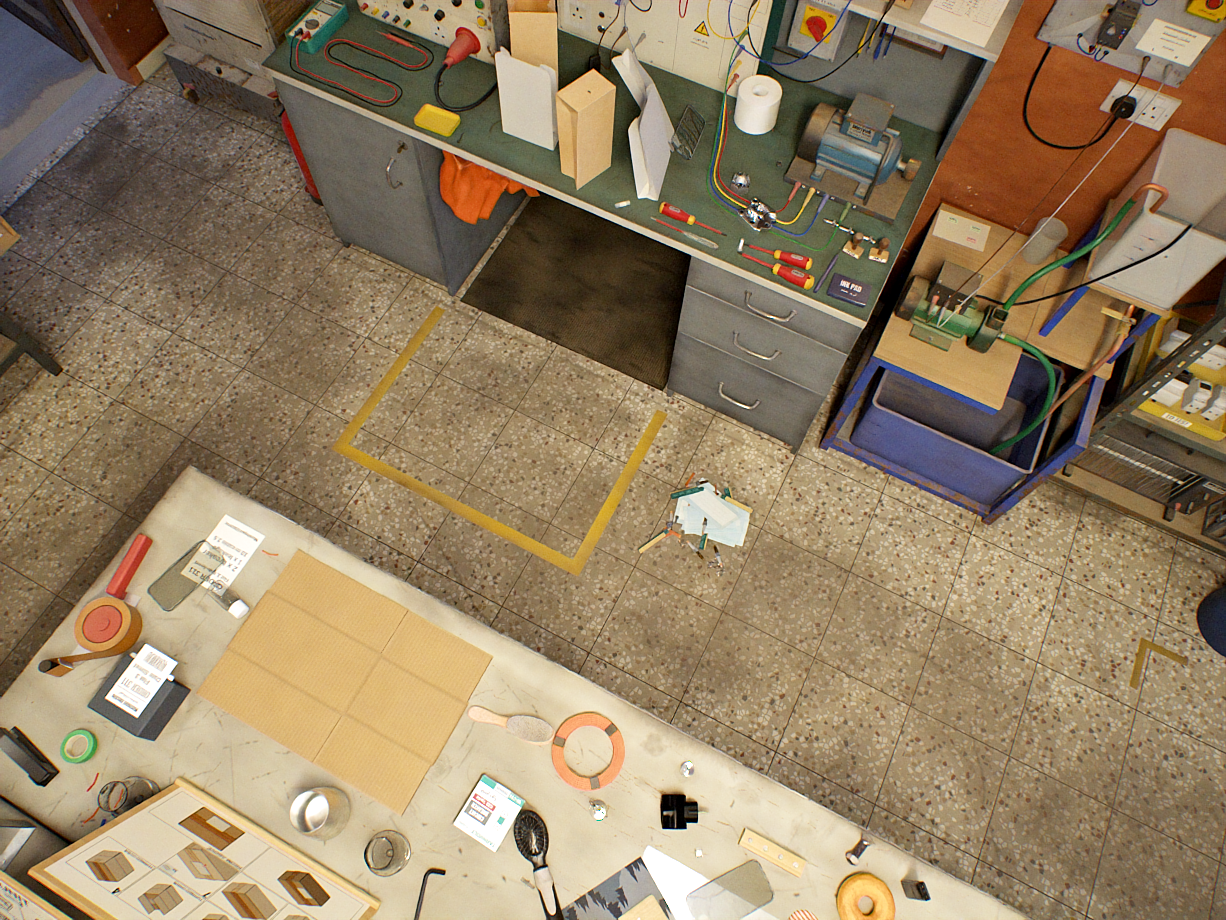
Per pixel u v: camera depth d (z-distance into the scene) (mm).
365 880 1530
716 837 1574
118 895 1297
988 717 2474
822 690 2496
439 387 2896
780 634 2563
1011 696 2501
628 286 3084
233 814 1554
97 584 1748
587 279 3093
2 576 2583
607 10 2311
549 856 1554
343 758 1610
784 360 2372
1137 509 2644
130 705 1576
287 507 2699
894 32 2152
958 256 2434
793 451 2801
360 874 1534
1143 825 2358
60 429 2796
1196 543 2625
